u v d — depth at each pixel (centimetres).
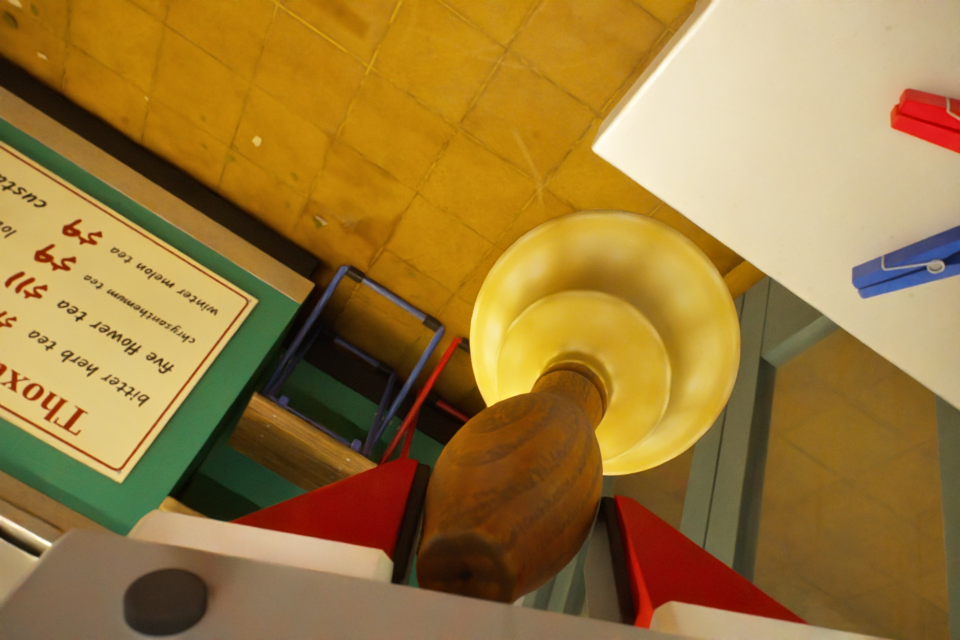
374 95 155.8
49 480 139.7
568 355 18.4
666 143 46.2
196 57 163.4
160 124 180.2
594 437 13.2
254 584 6.6
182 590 6.1
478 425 11.9
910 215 44.5
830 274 48.9
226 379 164.5
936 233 44.7
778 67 41.1
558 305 19.4
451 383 212.9
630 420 19.2
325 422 203.5
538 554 10.1
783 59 40.8
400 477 11.7
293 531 9.6
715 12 40.2
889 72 39.6
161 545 6.8
